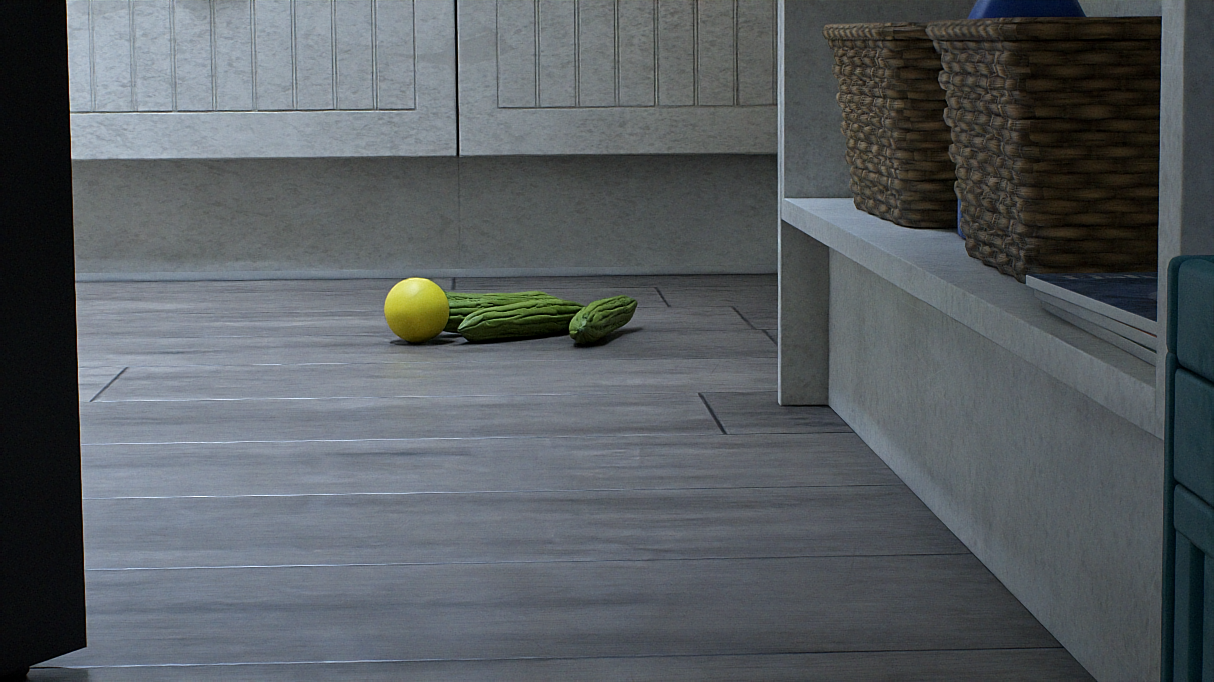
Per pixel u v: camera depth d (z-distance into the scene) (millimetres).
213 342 2701
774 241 3436
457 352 2599
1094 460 1257
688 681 1265
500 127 3329
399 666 1300
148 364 2522
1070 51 1344
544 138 3334
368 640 1357
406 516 1708
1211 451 782
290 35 3302
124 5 3287
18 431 1245
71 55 3290
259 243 3400
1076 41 1342
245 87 3306
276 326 2848
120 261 3393
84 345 2683
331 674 1285
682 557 1567
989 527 1518
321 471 1889
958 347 1607
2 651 1242
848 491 1789
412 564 1552
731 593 1464
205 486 1829
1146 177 1357
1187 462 812
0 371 1232
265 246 3401
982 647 1331
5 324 1233
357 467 1905
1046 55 1345
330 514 1718
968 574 1511
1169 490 838
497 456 1951
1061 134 1354
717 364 2488
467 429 2087
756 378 2384
